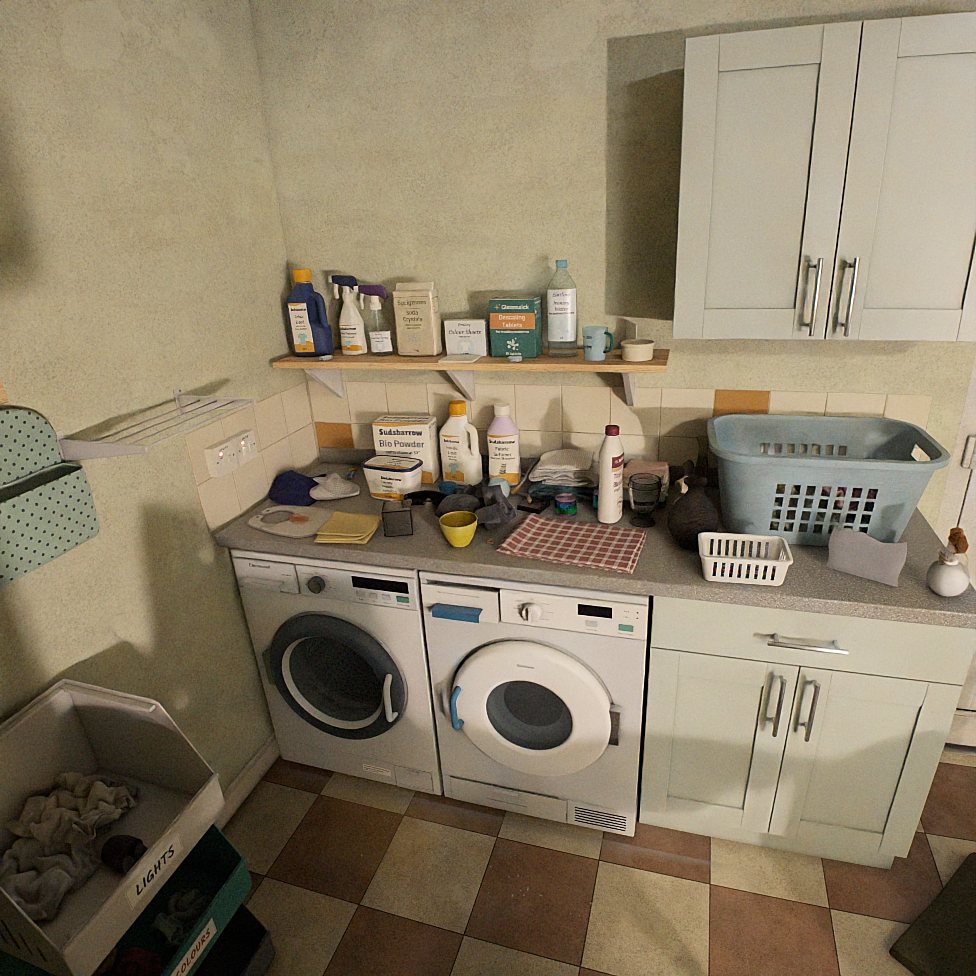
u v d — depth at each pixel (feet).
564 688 5.369
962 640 4.360
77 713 4.620
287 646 6.202
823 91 4.163
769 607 4.617
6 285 4.026
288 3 5.848
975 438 5.522
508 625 5.465
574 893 5.589
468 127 5.827
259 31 6.027
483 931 5.318
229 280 6.048
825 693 4.839
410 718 6.273
